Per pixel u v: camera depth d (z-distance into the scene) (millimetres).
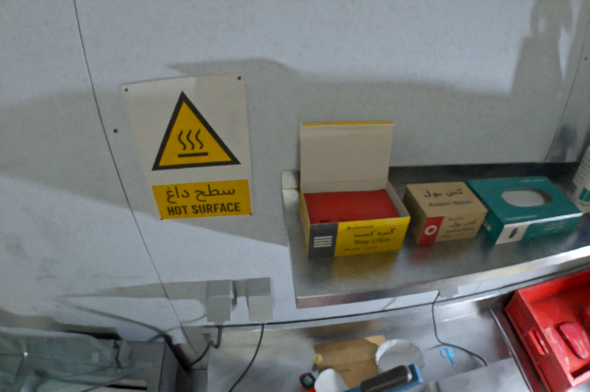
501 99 528
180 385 891
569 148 613
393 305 927
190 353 1018
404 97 520
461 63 483
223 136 537
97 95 467
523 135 583
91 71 440
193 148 545
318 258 466
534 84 508
